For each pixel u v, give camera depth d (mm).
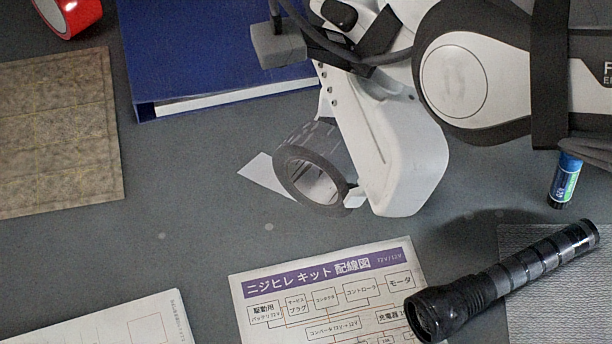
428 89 604
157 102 1152
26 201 1089
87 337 972
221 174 1109
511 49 566
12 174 1113
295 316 995
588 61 544
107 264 1040
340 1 731
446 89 592
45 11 1253
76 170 1114
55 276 1033
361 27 731
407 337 977
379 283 1015
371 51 722
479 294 956
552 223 1055
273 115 1161
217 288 1018
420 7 694
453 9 589
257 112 1165
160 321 981
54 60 1221
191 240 1056
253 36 710
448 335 946
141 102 1128
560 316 981
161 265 1037
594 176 1092
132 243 1056
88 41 1246
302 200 907
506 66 568
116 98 1185
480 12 577
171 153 1130
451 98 593
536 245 996
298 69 1171
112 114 1164
